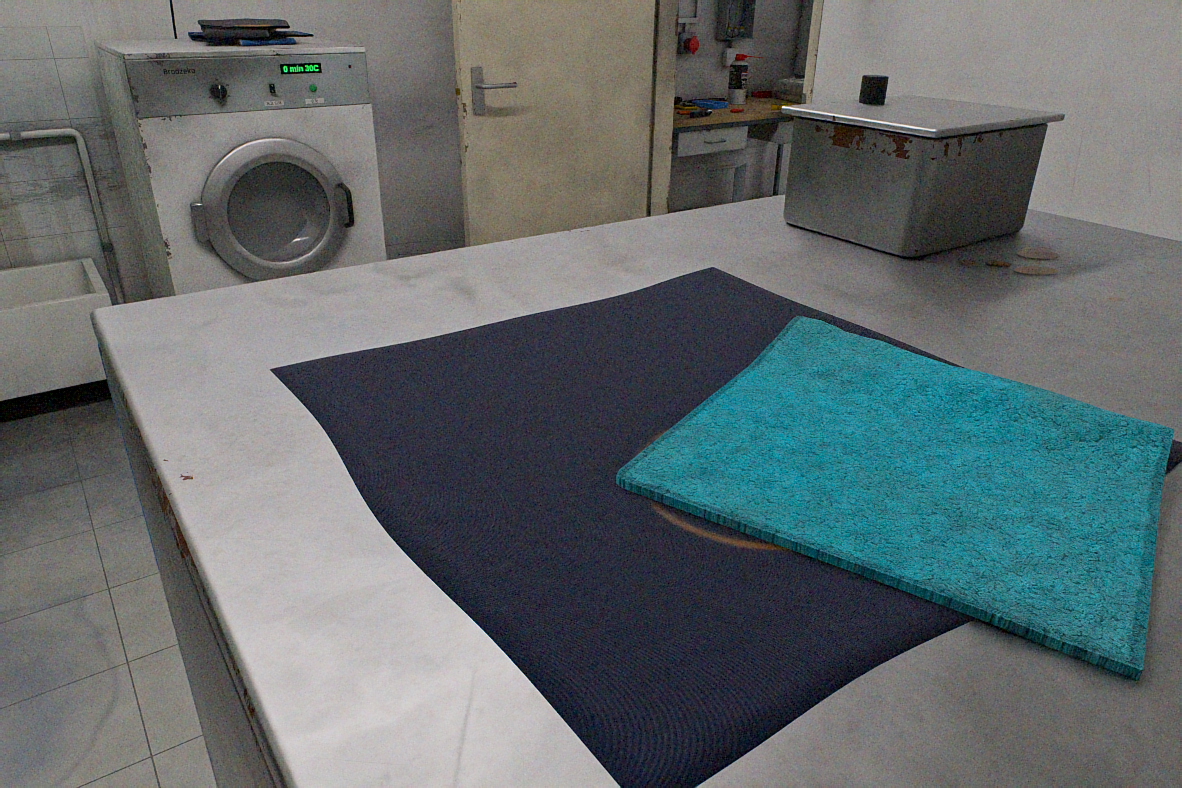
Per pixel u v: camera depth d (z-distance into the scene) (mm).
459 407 406
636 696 242
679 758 223
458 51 2932
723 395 411
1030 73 2189
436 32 3594
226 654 265
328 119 2763
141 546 2209
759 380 428
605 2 3173
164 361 453
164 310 523
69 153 3009
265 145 2655
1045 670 254
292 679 248
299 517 322
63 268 3102
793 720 235
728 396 410
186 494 336
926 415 392
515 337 487
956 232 654
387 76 3546
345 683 246
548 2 3043
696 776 218
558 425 390
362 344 478
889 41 2502
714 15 4384
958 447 367
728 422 386
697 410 396
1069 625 266
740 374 434
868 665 254
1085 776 220
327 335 489
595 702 240
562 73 3182
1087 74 2077
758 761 223
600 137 3386
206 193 2614
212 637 301
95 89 2982
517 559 299
